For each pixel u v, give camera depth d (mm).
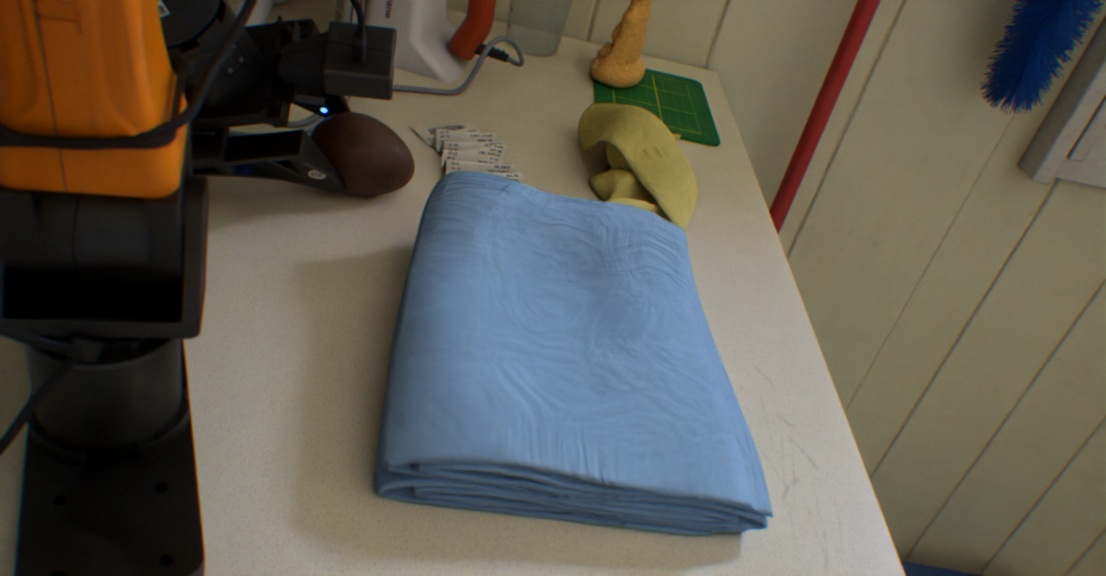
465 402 435
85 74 297
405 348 468
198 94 341
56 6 278
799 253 1239
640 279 558
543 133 819
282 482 424
